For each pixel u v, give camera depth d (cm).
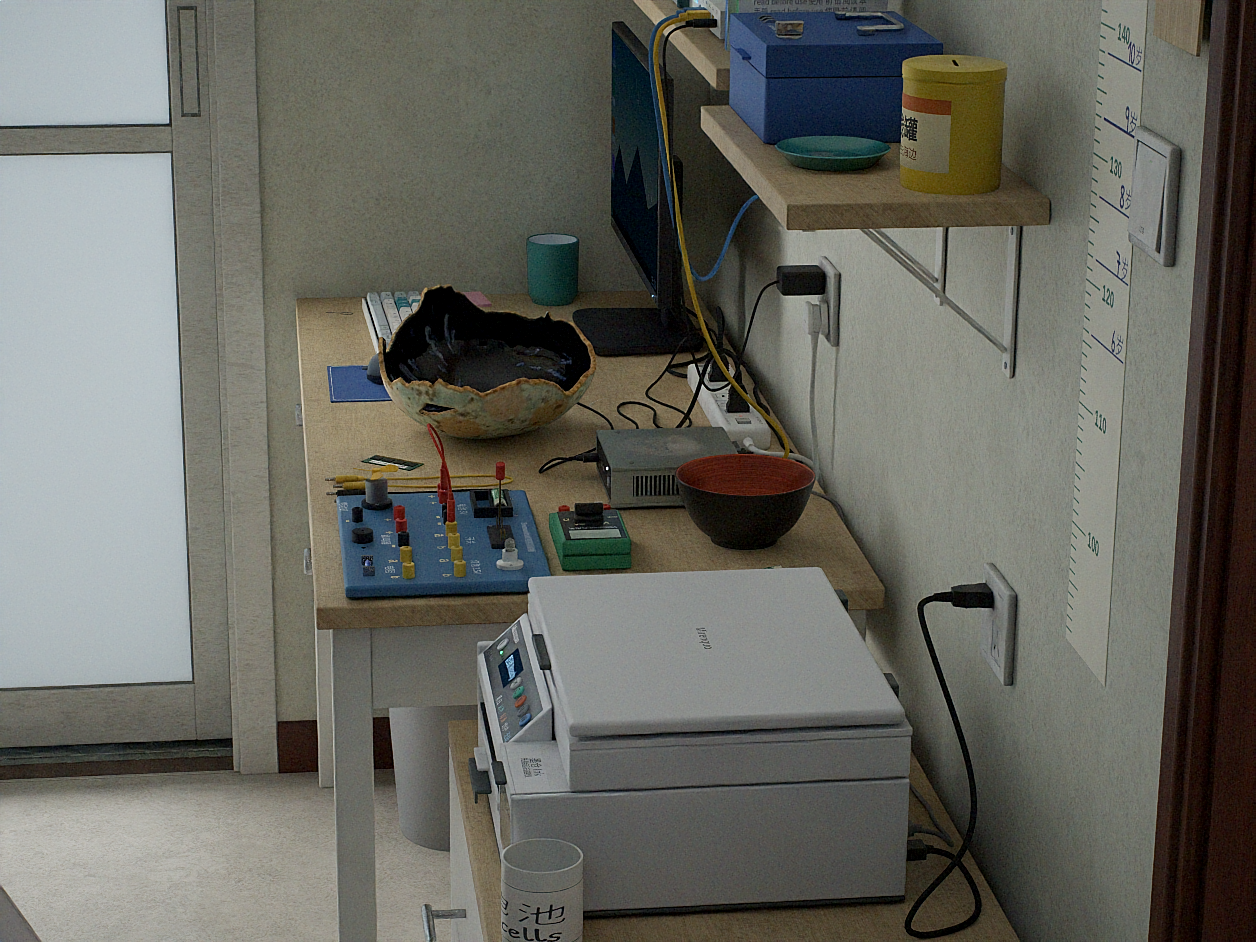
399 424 344.2
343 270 407.0
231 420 410.2
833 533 305.7
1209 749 195.0
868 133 252.9
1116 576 216.2
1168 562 203.5
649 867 241.9
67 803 416.2
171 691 434.3
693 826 241.3
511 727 252.5
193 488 425.1
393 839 405.2
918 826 253.0
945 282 268.1
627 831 240.7
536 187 407.0
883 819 243.4
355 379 362.9
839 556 298.4
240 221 401.8
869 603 289.6
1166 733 199.5
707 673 248.3
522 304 402.6
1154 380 205.5
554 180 407.0
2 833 406.0
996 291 249.4
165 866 396.0
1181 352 199.2
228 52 394.5
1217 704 193.5
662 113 298.9
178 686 434.4
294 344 409.3
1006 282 244.0
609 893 242.2
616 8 400.9
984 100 230.3
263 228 403.7
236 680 423.3
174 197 412.7
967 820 265.9
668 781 239.8
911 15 278.8
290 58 397.1
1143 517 209.0
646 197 366.6
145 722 435.3
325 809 414.9
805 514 311.9
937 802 267.3
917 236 279.1
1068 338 227.3
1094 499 221.1
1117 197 212.7
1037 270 235.9
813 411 324.5
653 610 263.5
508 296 407.1
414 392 329.1
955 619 268.2
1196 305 190.2
